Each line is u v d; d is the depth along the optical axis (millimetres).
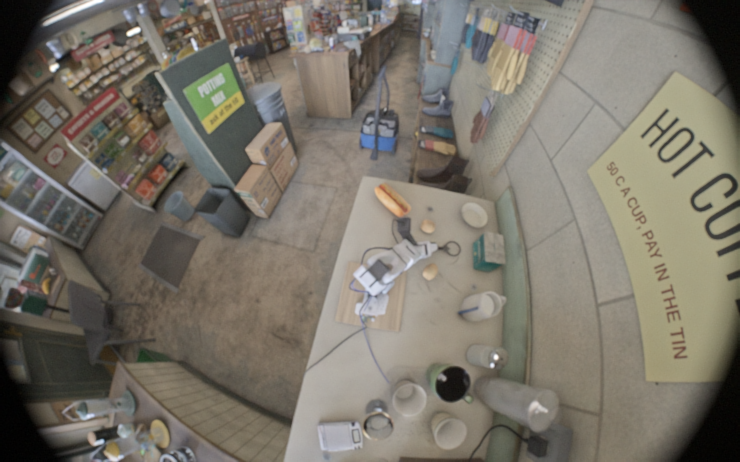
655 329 103
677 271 91
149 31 1686
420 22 5773
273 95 1464
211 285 1412
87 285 976
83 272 1115
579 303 265
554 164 400
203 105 902
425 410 393
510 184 635
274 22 4890
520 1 401
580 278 279
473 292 556
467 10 1108
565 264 330
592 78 233
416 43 5767
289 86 3372
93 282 1130
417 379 439
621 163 197
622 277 183
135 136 1370
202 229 1694
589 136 273
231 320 1280
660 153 119
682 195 89
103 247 1538
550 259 384
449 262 608
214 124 1041
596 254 249
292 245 1616
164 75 585
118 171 1334
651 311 117
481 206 719
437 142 1397
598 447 97
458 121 1450
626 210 189
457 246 635
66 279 735
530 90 462
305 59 1864
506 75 487
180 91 715
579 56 251
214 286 1409
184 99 761
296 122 2576
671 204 107
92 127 890
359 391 425
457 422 331
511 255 548
